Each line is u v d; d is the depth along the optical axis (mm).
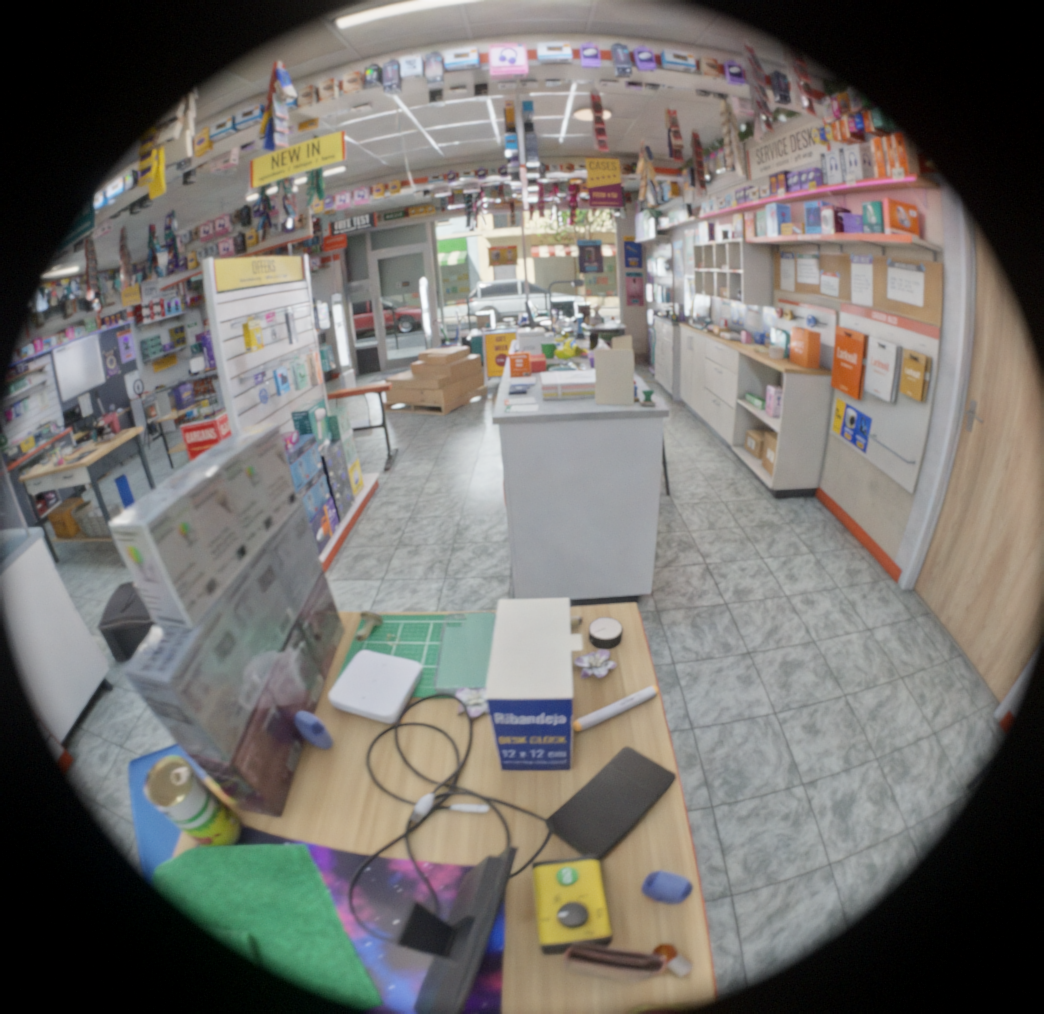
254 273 2117
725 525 2663
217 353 1893
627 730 530
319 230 6049
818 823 1010
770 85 1518
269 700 460
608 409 1686
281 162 1881
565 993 239
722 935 766
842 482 2528
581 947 227
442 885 355
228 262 1850
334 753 509
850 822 968
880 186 1432
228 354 1959
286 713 491
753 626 1891
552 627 509
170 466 4469
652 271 6627
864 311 1992
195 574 369
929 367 1534
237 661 412
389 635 690
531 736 453
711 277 3870
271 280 2314
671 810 420
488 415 4891
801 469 2778
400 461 3910
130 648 1724
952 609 1542
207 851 323
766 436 3030
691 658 1779
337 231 4690
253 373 2208
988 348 1175
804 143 1996
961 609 1472
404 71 1529
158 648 330
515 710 432
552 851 392
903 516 1911
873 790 1040
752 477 3216
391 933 298
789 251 2691
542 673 449
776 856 955
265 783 404
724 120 2082
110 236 2775
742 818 1110
